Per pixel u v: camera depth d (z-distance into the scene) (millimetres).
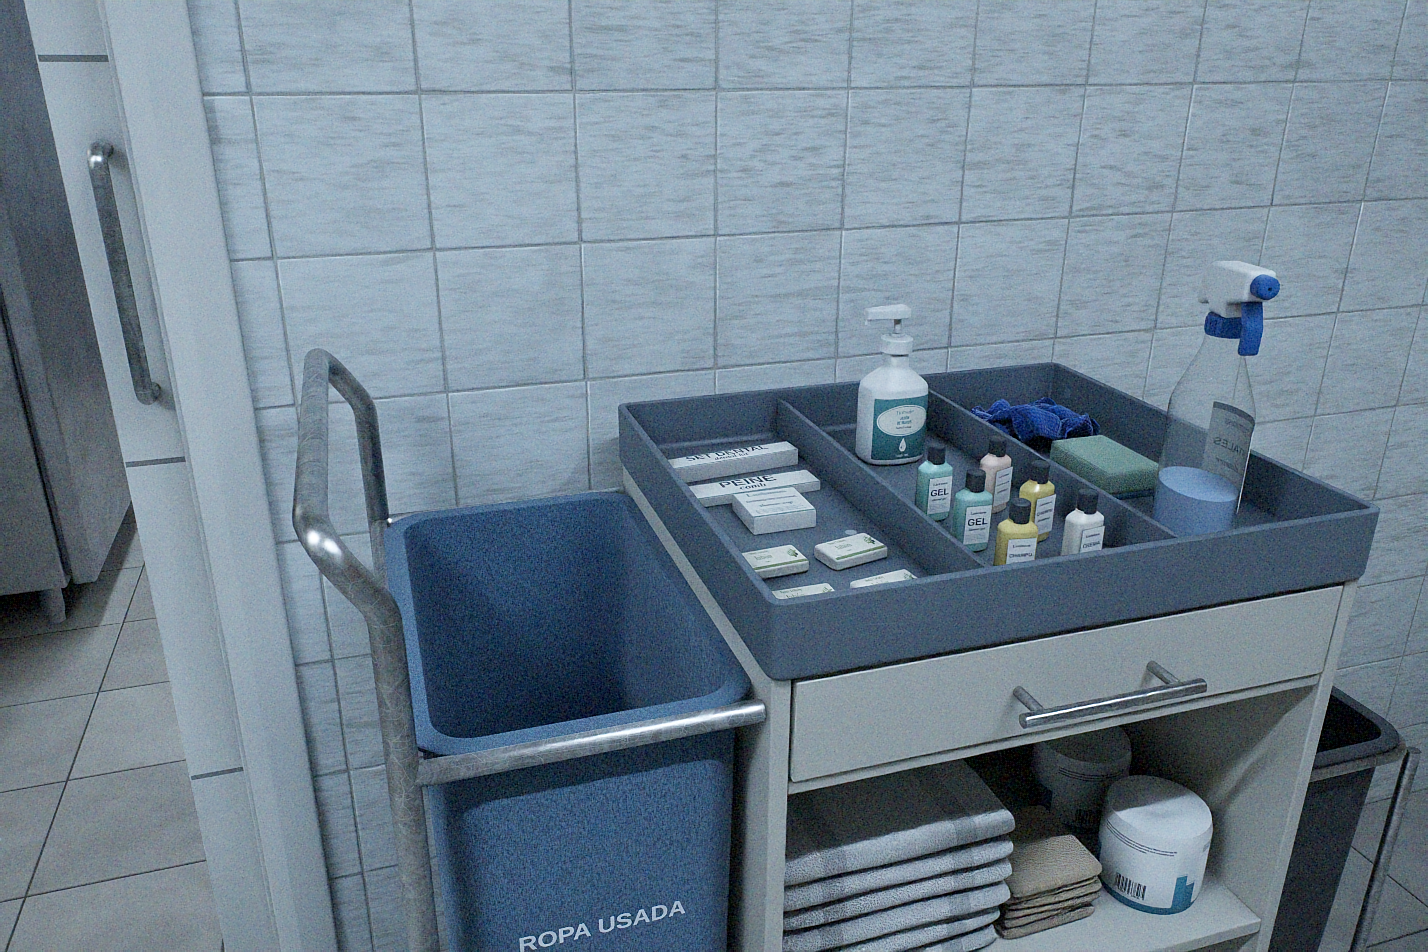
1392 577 1766
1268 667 964
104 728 2157
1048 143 1298
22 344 2286
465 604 1178
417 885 772
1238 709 1099
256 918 1398
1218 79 1339
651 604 1086
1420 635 1840
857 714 836
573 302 1186
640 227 1180
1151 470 1087
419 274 1125
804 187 1222
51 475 2393
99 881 1772
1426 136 1470
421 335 1148
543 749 770
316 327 1112
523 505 1164
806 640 791
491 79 1081
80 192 1054
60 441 2375
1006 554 902
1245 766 1098
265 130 1035
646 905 879
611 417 1247
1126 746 1210
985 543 976
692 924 902
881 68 1201
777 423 1254
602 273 1185
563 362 1207
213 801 1322
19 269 2236
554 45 1088
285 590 1200
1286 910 1171
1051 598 851
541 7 1072
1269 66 1355
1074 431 1229
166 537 1194
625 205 1166
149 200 1017
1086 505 911
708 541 906
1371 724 1144
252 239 1065
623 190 1160
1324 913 1196
